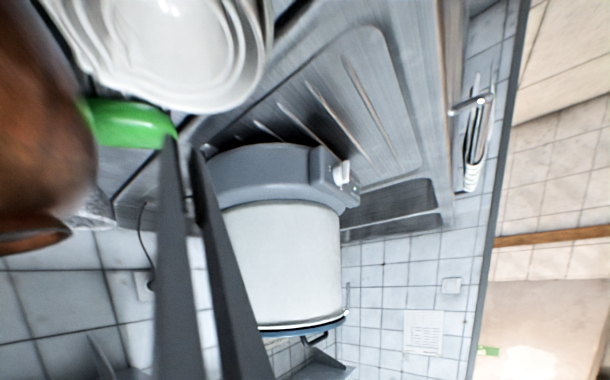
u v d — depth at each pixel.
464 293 1.151
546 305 1.775
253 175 0.335
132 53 0.127
